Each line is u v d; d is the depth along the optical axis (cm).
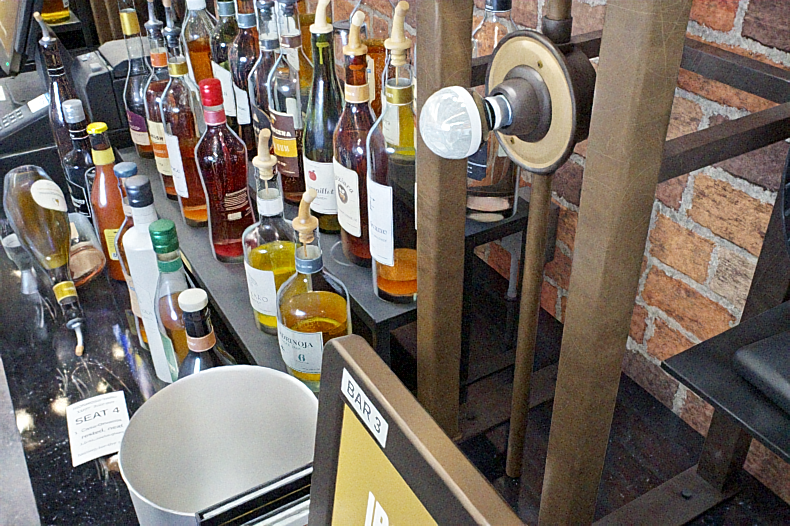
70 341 122.3
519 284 109.6
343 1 158.3
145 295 104.7
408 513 39.7
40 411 109.2
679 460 99.5
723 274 92.2
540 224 76.9
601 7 96.6
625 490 95.7
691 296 97.8
